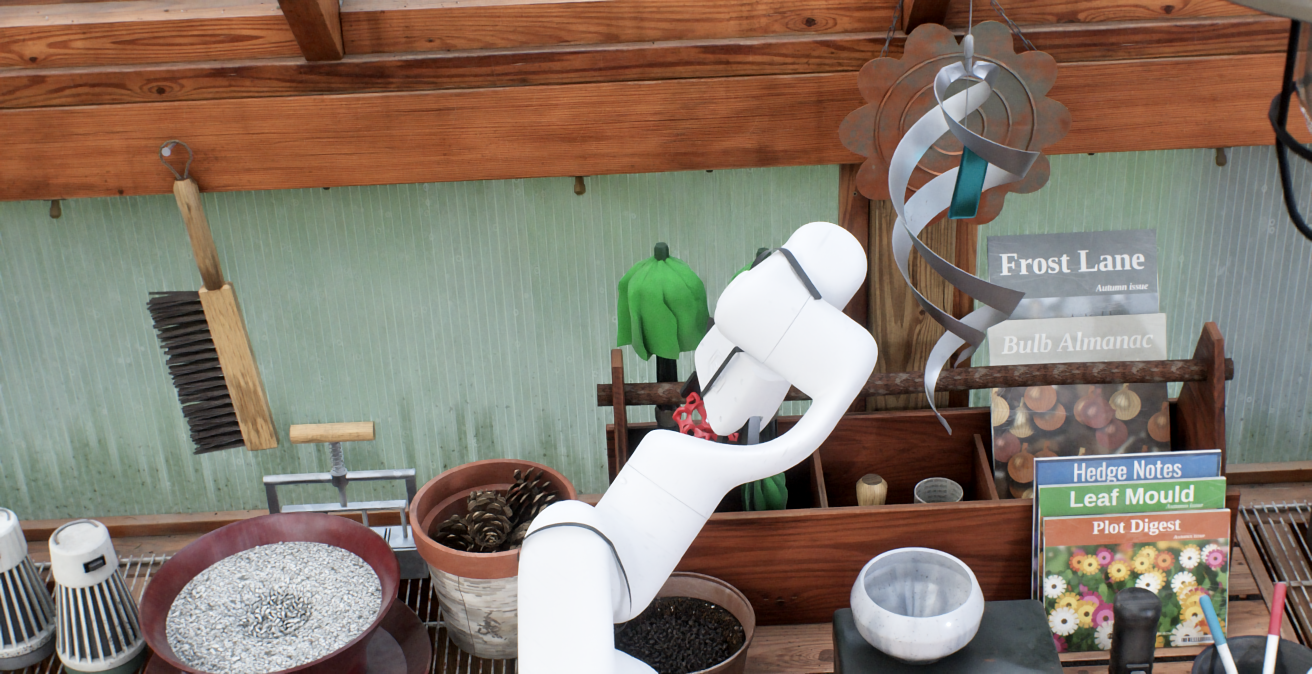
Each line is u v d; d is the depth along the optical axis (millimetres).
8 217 2202
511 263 2254
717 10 2044
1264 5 620
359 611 2065
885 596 1975
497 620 2124
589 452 2392
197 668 2007
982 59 1987
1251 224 2261
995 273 2253
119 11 2051
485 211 2218
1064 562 2112
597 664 1573
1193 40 2066
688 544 1701
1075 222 2252
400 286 2264
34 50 2040
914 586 1982
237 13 2036
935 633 1870
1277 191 2240
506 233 2234
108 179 2106
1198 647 2138
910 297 2215
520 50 2050
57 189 2110
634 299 2108
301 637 2037
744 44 2051
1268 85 2096
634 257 2255
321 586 2104
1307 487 2419
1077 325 2249
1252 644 2040
